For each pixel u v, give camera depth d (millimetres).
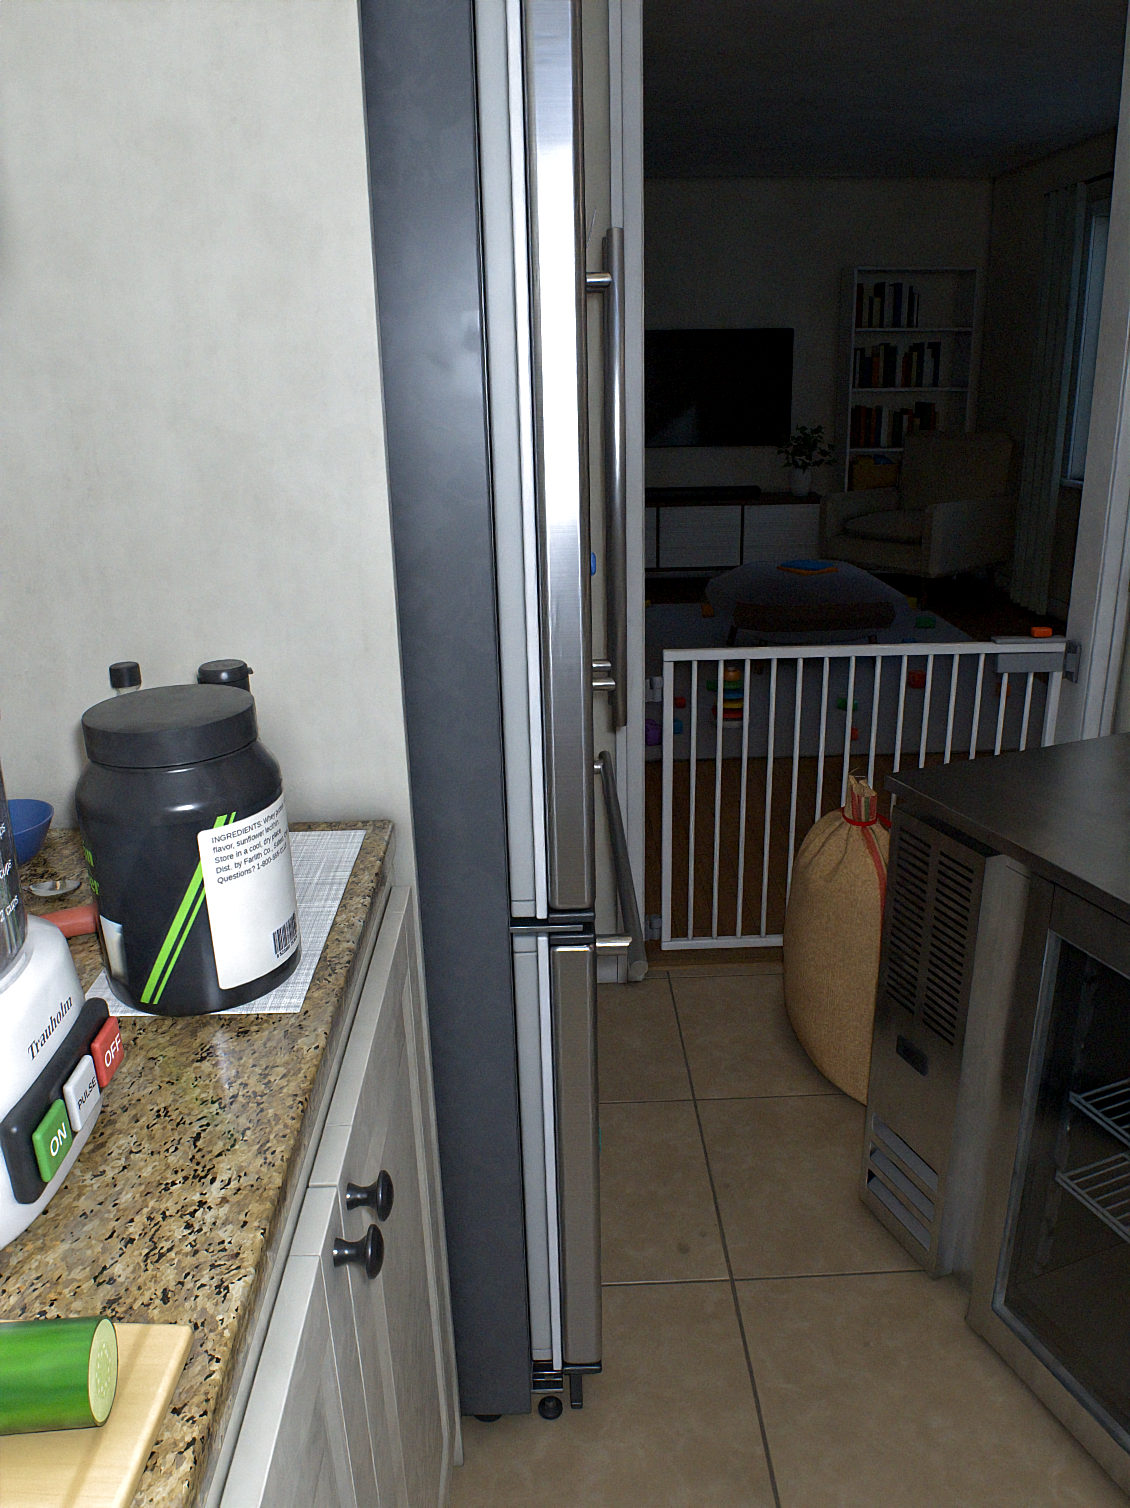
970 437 6461
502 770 1144
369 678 1059
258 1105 672
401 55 928
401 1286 944
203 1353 496
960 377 6827
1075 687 2402
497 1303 1372
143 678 1053
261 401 975
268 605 1034
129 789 714
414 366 1012
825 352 6928
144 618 1035
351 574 1027
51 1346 436
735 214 6653
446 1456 1232
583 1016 1239
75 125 897
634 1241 1780
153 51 881
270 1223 581
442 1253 1287
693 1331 1605
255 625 1040
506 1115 1280
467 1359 1402
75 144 902
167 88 890
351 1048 829
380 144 950
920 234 6711
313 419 981
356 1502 701
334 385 972
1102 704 2361
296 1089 687
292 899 806
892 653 2372
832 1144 1994
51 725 1066
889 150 5777
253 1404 535
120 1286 534
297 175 916
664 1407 1483
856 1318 1617
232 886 744
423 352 1008
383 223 971
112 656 1046
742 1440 1430
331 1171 699
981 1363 1531
